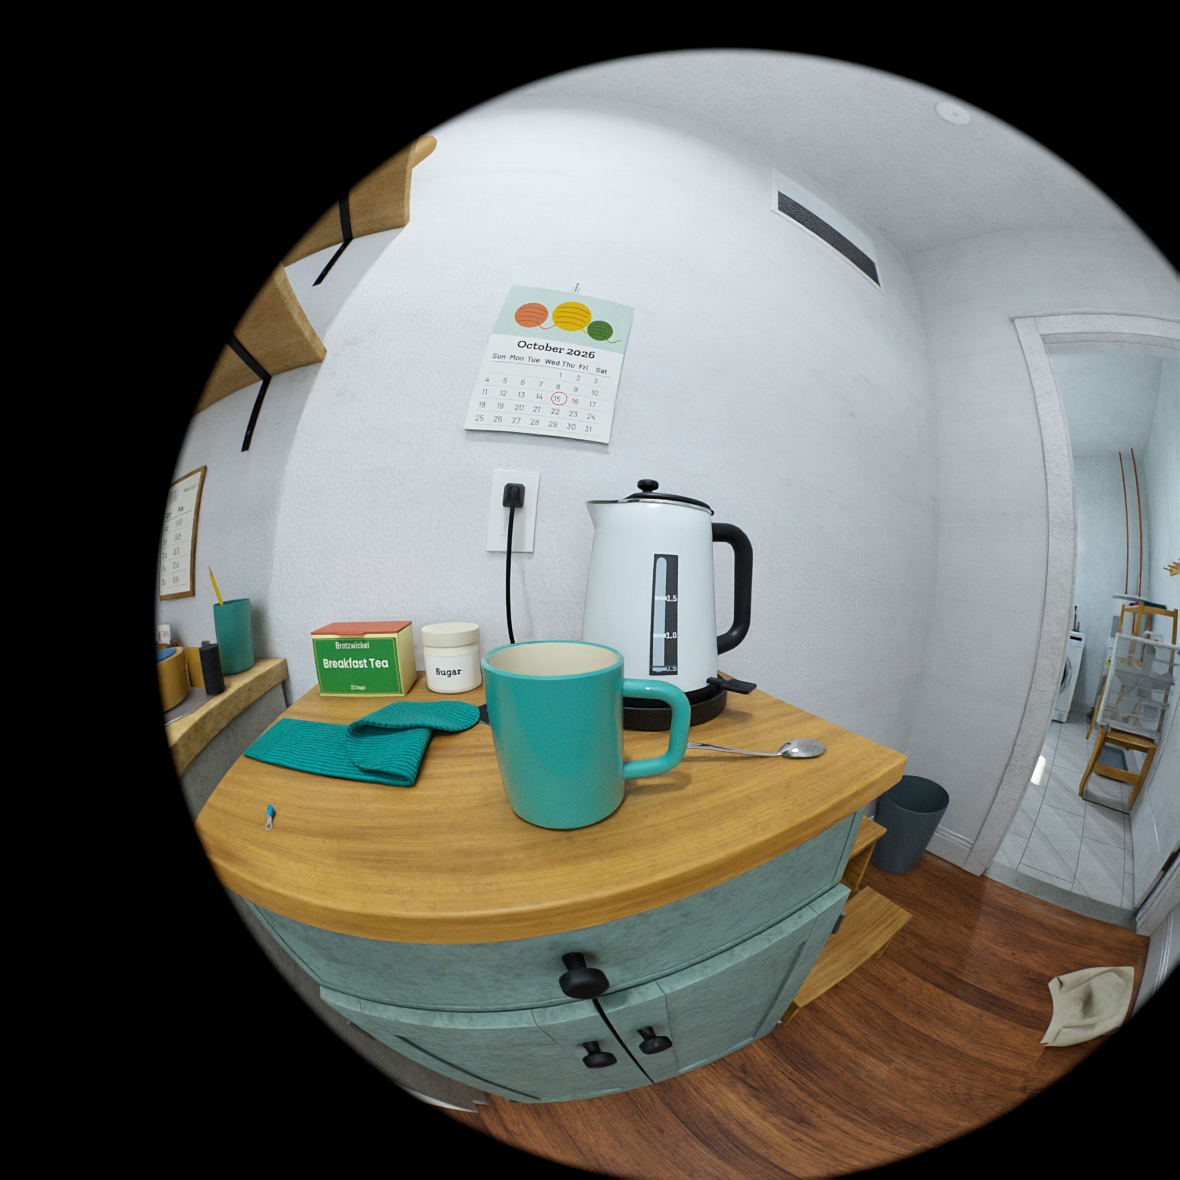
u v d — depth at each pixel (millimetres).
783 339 619
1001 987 351
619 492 499
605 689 172
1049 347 619
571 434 433
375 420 262
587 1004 144
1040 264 424
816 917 268
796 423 671
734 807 208
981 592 1001
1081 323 425
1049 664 779
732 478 606
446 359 300
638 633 312
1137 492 1493
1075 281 339
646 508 311
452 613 387
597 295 397
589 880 132
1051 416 672
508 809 169
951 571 1096
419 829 124
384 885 75
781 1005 326
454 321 284
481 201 182
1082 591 2360
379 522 303
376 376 238
